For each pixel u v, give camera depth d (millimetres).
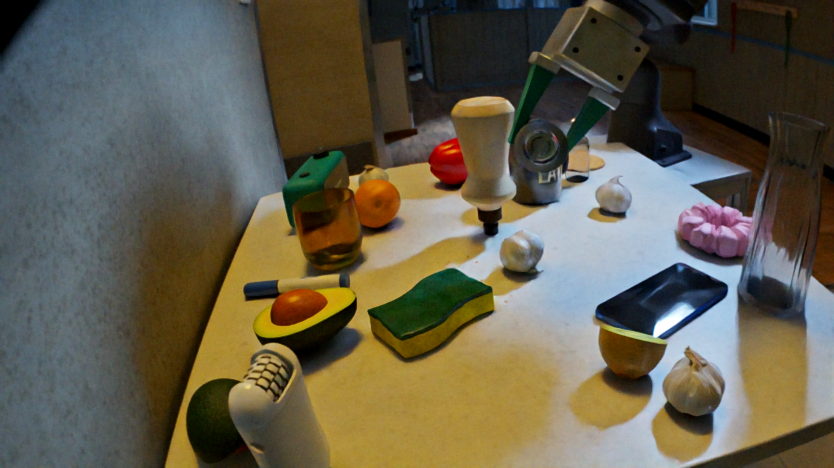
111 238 353
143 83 400
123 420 345
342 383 458
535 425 405
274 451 301
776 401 402
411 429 410
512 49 5573
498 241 650
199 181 589
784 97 3208
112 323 348
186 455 398
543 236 654
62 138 261
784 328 480
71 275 287
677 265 565
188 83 537
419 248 650
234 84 765
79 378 288
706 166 1076
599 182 803
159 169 458
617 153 930
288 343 454
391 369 469
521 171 704
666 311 496
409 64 7763
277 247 701
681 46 4294
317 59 1997
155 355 425
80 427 279
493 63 5648
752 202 2620
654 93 980
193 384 472
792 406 396
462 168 787
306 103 2117
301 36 1904
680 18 350
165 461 407
